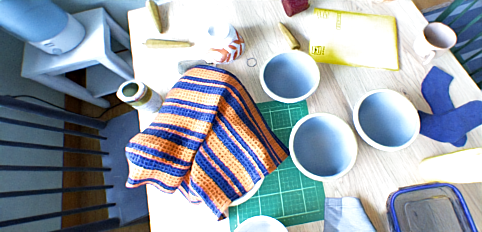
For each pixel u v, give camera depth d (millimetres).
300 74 613
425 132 566
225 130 489
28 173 980
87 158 1253
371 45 661
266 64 566
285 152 539
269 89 563
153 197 503
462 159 403
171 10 719
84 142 1288
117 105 1376
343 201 499
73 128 1268
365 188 517
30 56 990
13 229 865
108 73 1310
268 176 522
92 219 1136
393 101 556
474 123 577
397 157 547
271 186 514
